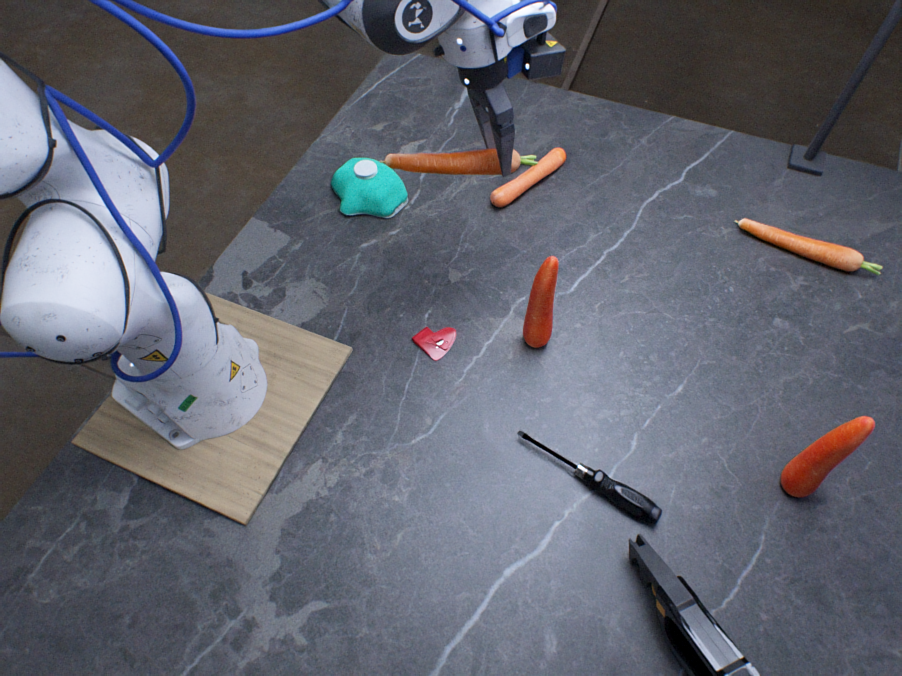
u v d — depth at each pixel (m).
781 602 0.722
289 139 2.434
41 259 0.507
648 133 1.169
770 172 1.107
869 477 0.801
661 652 0.695
